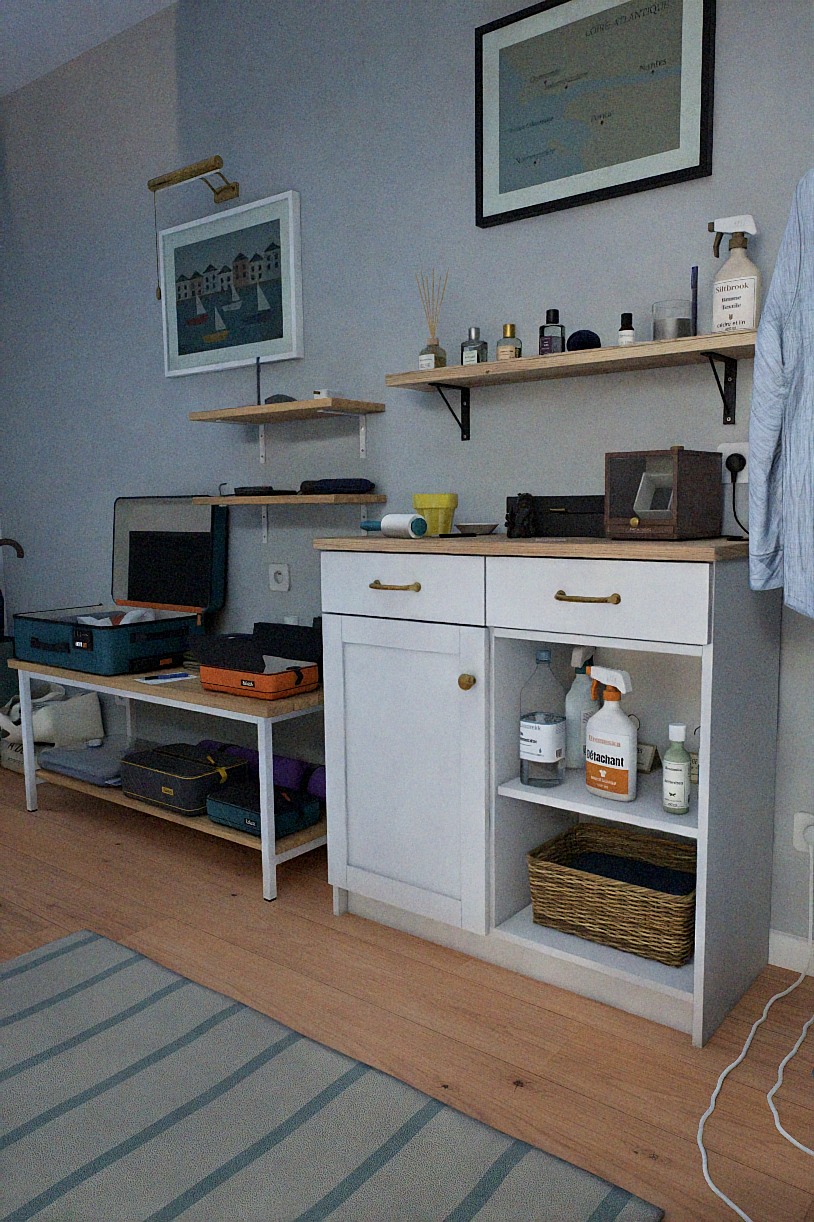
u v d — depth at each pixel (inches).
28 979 74.15
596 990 70.44
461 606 72.32
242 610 112.89
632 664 80.28
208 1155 53.96
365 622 78.79
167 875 95.50
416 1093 59.14
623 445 79.79
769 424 55.10
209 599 110.20
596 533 75.11
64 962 76.80
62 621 104.09
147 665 102.72
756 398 55.41
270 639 96.66
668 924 67.29
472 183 86.54
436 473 92.54
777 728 74.04
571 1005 69.99
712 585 60.46
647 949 68.90
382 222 93.57
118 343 122.98
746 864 69.58
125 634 101.29
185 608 112.75
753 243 71.43
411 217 91.28
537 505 78.05
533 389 84.72
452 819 75.44
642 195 76.52
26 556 143.03
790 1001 70.19
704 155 71.91
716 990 65.93
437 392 91.46
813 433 55.18
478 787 73.08
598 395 80.77
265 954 78.48
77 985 73.29
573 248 80.84
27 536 142.26
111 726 133.18
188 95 109.59
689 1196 50.66
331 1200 50.36
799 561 56.37
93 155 122.23
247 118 103.92
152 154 114.76
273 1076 61.25
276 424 105.97
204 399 113.32
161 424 119.04
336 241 97.61
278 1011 69.63
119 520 122.50
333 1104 58.31
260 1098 59.08
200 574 113.45
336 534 101.87
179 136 111.31
